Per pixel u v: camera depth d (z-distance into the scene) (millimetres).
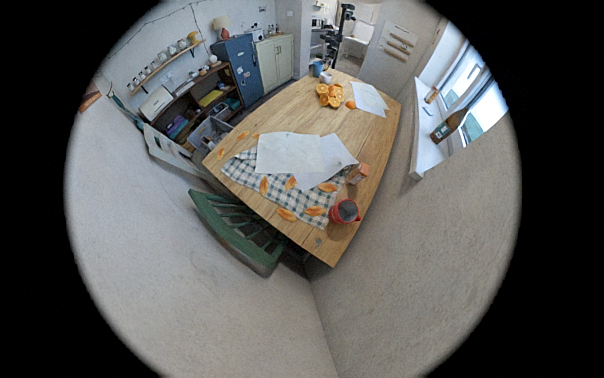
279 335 156
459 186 129
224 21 491
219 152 565
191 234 288
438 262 113
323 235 458
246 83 1285
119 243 73
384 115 662
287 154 554
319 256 434
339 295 307
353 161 518
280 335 157
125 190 149
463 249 75
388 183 488
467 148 117
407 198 307
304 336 179
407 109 635
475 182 87
